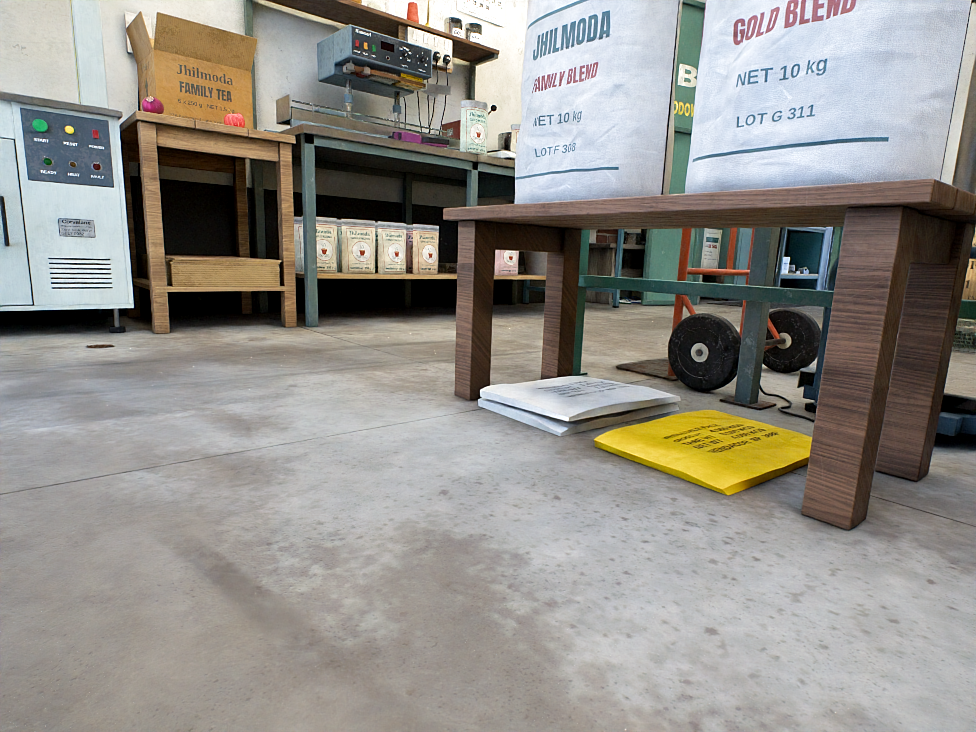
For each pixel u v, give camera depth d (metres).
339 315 2.914
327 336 2.197
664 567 0.628
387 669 0.459
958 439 1.155
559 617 0.533
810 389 1.320
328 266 2.551
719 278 5.205
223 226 2.768
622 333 2.628
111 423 1.050
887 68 0.739
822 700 0.444
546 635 0.507
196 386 1.347
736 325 3.166
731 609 0.556
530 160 1.203
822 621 0.543
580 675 0.460
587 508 0.769
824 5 0.774
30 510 0.703
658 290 1.382
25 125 1.811
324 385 1.405
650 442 0.994
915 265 0.883
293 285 2.384
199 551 0.624
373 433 1.050
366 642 0.489
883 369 0.707
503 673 0.459
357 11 2.782
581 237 1.549
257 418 1.115
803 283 6.457
